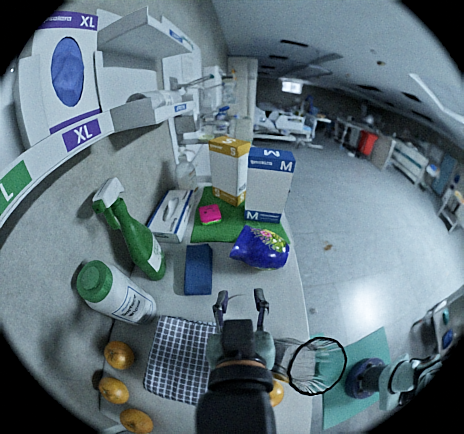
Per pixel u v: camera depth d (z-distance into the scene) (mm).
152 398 106
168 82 449
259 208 462
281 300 303
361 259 1200
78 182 187
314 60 2468
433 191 2551
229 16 897
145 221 438
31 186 62
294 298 303
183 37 426
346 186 2283
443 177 1936
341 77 2870
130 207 361
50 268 112
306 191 2125
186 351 175
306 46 1744
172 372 138
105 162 255
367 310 791
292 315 272
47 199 120
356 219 1653
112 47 135
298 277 345
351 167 2975
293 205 1878
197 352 176
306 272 1178
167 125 530
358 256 1233
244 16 892
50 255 118
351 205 1878
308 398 109
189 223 493
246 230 345
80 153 182
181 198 516
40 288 80
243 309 291
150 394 113
